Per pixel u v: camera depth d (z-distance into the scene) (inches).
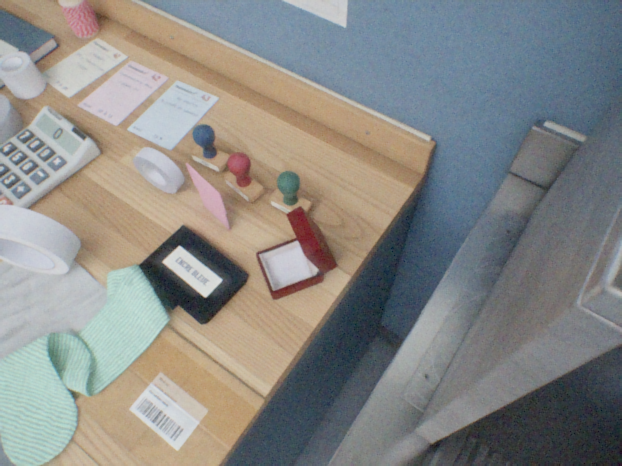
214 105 29.83
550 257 9.79
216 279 22.82
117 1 32.15
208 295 22.42
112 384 20.83
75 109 29.95
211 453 19.30
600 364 17.71
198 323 22.39
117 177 27.04
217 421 19.93
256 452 25.72
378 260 28.06
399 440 16.67
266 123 28.93
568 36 16.94
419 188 27.52
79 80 31.24
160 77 31.20
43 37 32.35
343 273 23.56
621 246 5.67
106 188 26.65
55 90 30.89
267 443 27.32
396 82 23.49
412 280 38.52
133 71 31.57
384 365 52.33
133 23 33.07
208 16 28.55
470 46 19.57
